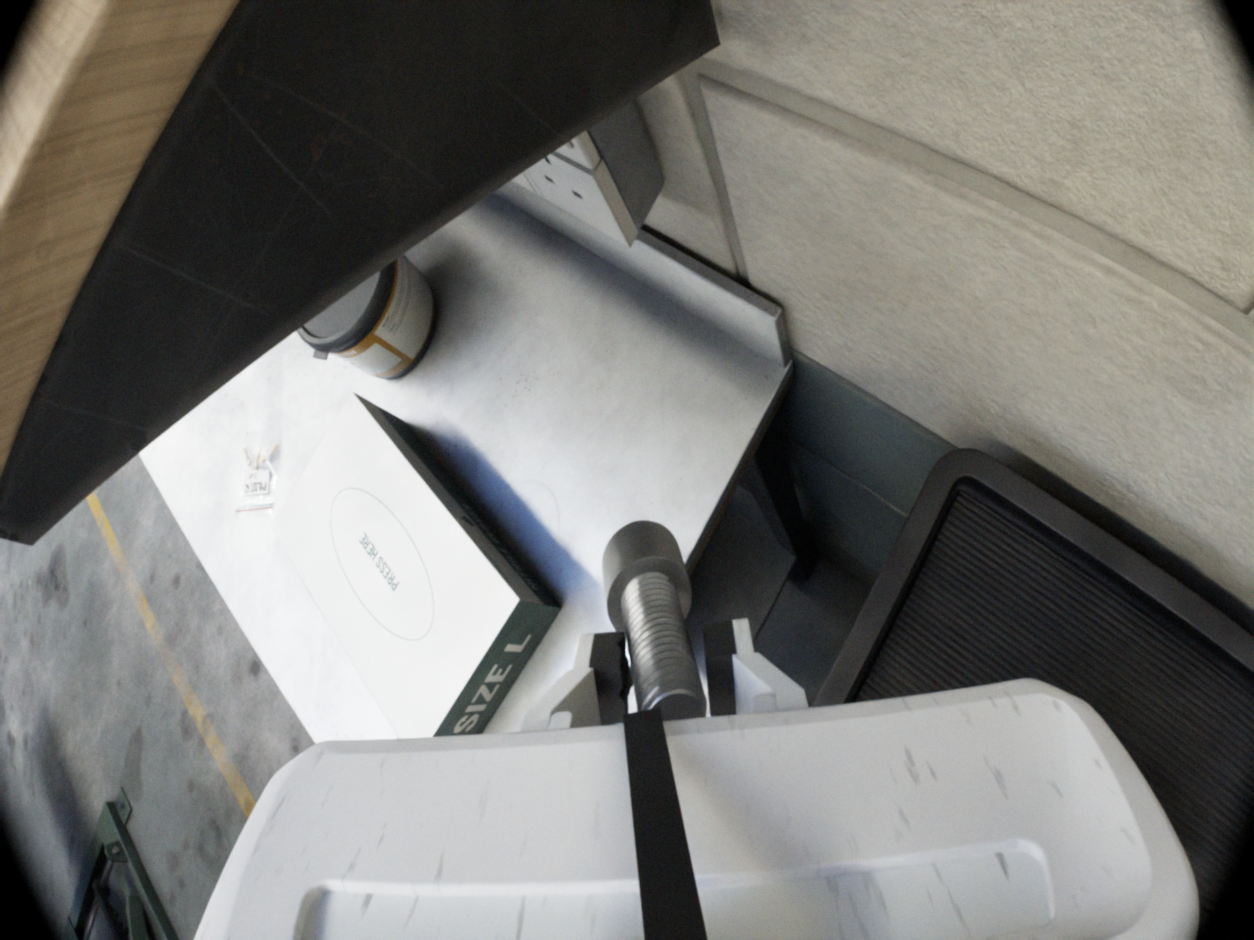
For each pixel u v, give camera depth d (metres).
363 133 0.128
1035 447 0.316
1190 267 0.162
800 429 0.603
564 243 0.539
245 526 0.598
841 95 0.211
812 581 1.260
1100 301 0.201
